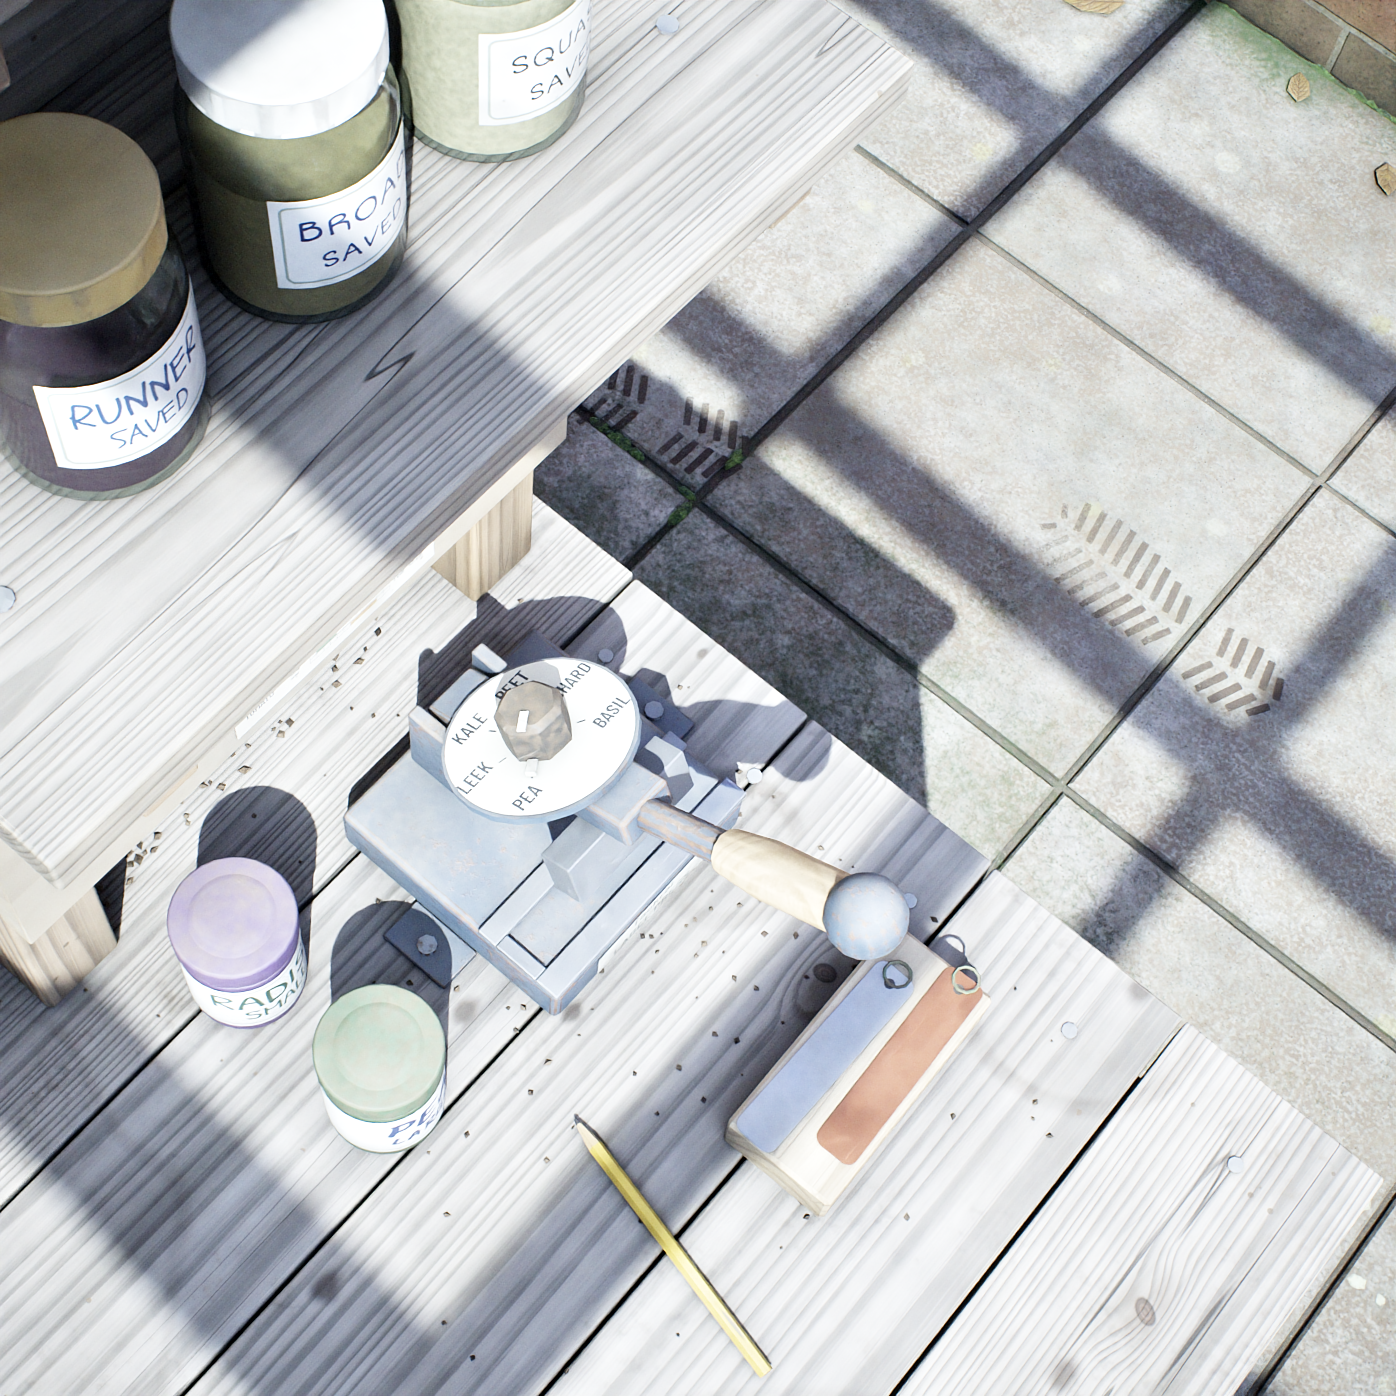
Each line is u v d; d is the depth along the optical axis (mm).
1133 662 2185
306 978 1090
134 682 644
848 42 765
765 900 958
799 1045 1067
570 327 707
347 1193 1048
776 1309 1042
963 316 2344
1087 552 2234
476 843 1095
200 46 616
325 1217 1043
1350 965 2070
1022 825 2111
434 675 1164
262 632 654
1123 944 2061
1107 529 2247
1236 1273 1066
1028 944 1128
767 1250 1053
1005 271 2373
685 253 723
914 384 2303
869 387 2297
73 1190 1039
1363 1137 2000
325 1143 1057
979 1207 1069
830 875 937
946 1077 1095
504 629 1179
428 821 1097
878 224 2385
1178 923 2074
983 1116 1088
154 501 669
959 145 2437
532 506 1211
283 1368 1013
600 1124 1072
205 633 652
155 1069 1066
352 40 621
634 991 1101
